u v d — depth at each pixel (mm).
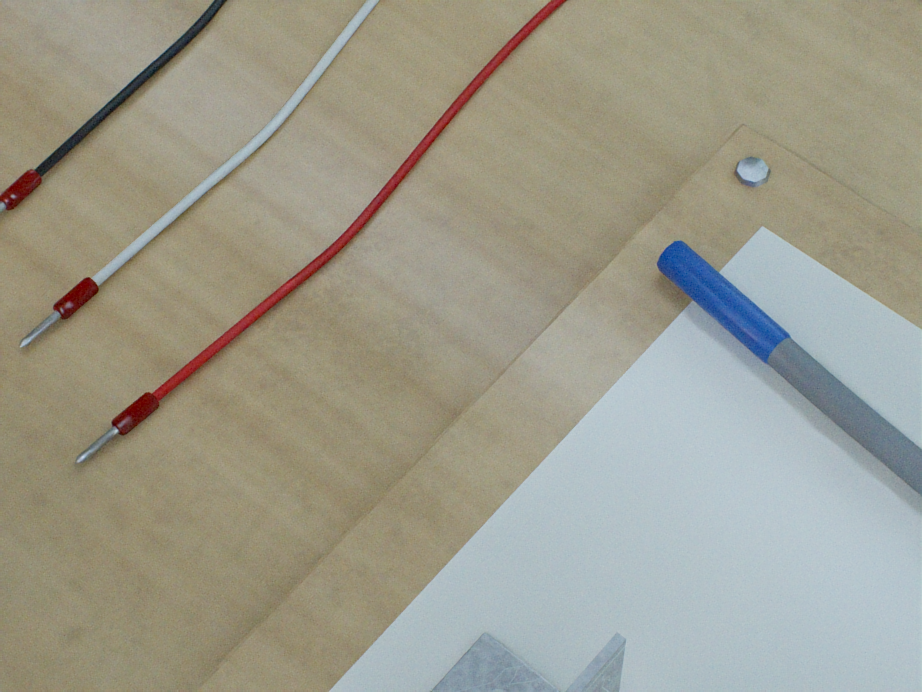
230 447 454
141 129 498
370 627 419
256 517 445
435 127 494
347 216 485
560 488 434
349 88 504
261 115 500
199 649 430
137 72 507
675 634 417
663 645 416
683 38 510
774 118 498
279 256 479
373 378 462
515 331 468
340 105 501
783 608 420
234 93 503
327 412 458
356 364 464
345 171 491
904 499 432
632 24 513
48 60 509
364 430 456
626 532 429
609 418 442
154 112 500
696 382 447
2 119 500
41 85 505
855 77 504
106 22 515
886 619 419
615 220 483
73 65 508
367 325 469
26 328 470
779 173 475
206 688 413
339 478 450
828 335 452
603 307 457
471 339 467
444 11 515
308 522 444
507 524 430
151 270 477
